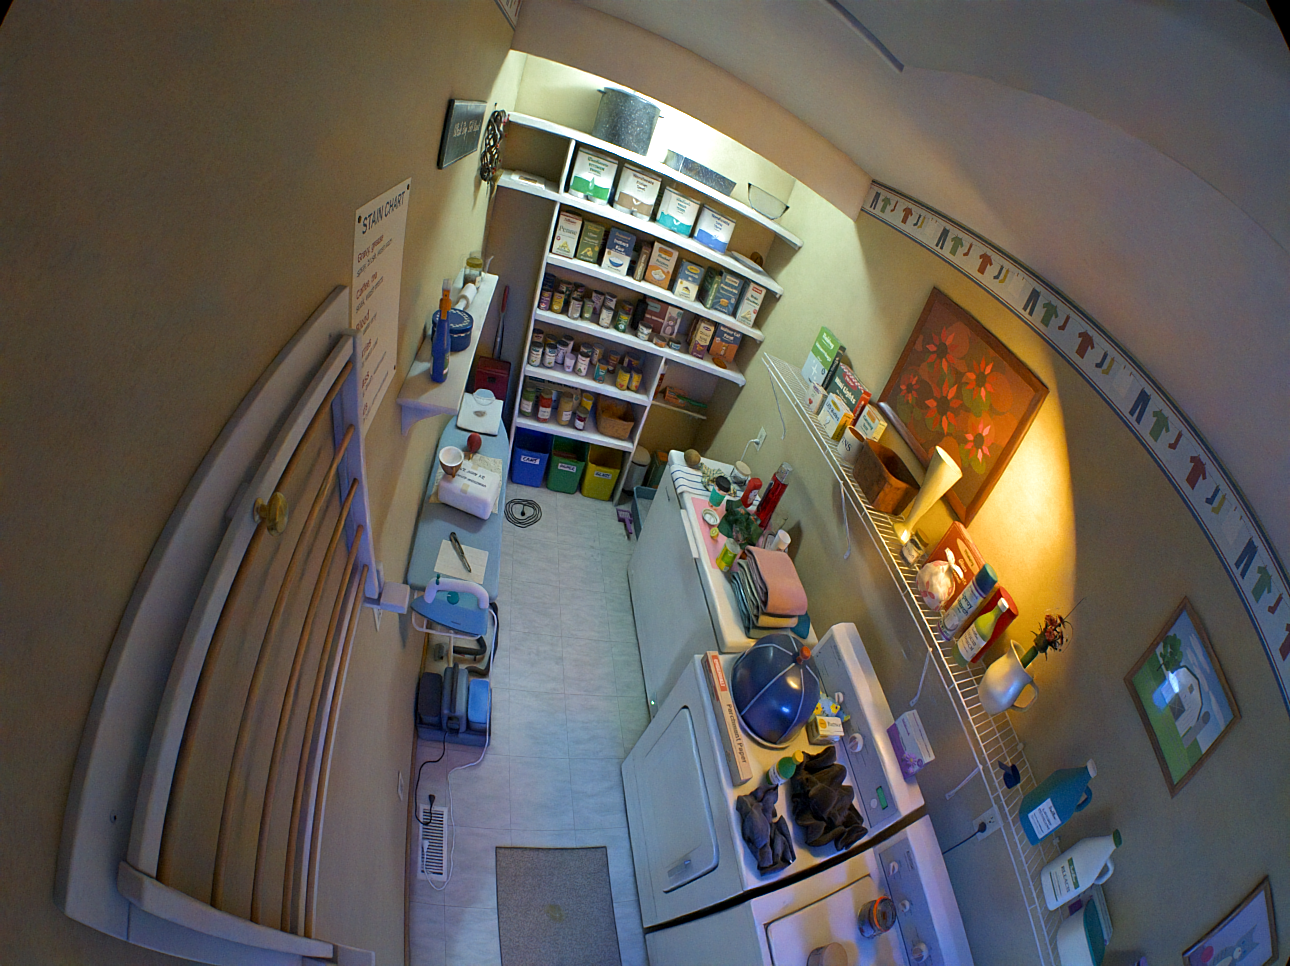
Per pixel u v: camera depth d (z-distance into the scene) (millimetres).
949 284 1353
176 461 197
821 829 1084
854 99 946
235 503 273
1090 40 120
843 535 1870
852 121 1152
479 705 1757
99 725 88
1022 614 993
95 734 83
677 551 2173
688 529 2040
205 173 157
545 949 1329
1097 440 772
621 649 2491
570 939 1391
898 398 1607
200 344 209
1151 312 405
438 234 1048
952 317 1336
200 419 225
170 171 119
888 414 1647
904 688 1417
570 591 2625
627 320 2531
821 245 2160
